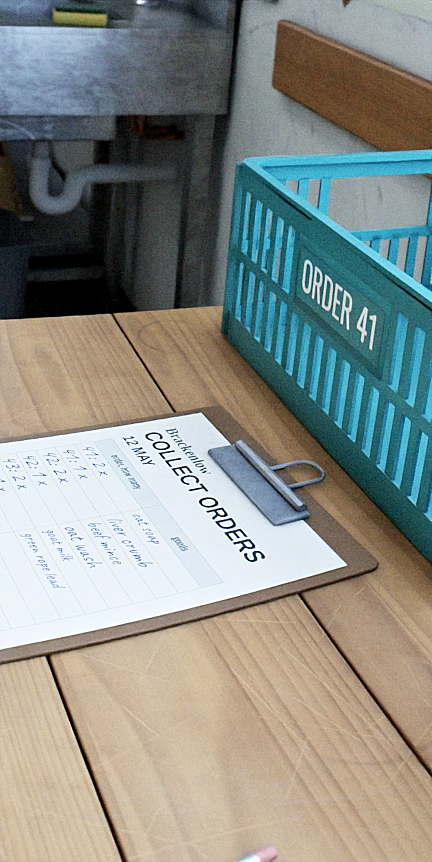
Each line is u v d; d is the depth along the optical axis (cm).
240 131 200.5
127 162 256.0
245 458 73.5
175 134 228.7
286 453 76.0
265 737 47.2
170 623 55.4
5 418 76.8
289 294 83.1
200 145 203.5
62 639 52.9
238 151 201.2
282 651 54.1
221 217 208.4
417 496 70.4
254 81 195.0
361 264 72.9
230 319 93.7
